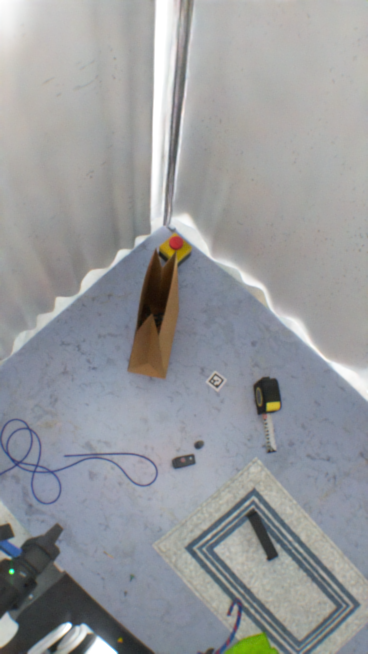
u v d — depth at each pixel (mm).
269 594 925
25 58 535
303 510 1007
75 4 505
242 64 686
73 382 1119
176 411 1101
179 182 1152
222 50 705
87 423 1081
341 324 995
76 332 1170
